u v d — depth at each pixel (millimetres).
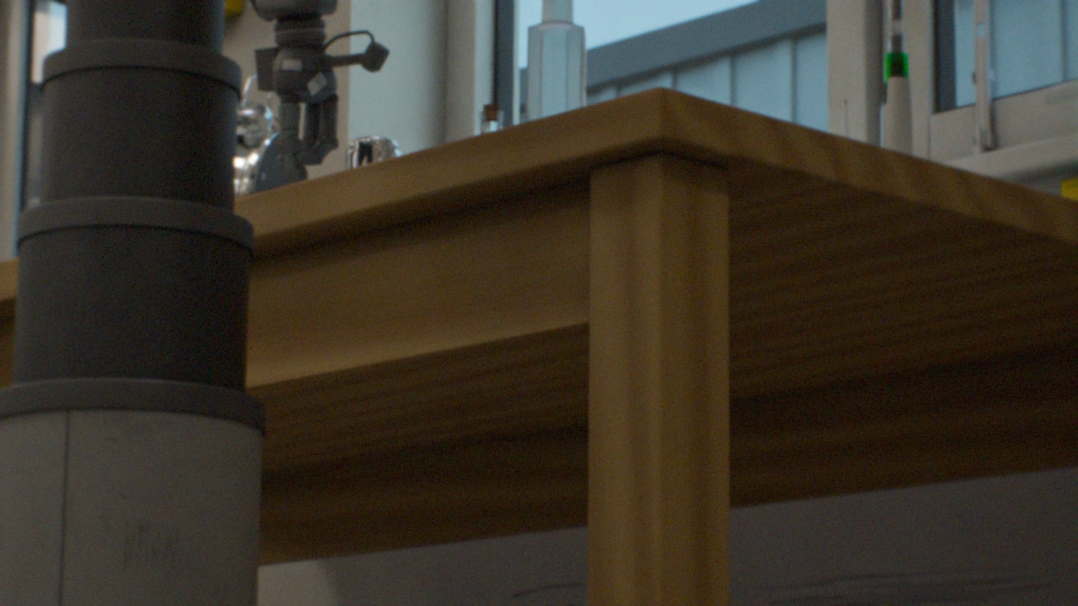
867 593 2644
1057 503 2506
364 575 3153
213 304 1650
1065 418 2349
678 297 1740
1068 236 1979
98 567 1588
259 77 2171
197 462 1615
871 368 2442
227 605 1618
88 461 1599
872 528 2650
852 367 2439
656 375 1722
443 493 2880
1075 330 2275
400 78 3348
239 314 1672
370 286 1955
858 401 2510
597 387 1756
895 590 2621
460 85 3374
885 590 2629
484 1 3386
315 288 1997
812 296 2159
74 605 1585
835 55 2958
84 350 1623
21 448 1619
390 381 2525
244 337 1679
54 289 1639
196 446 1616
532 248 1844
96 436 1602
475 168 1835
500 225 1869
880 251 2010
